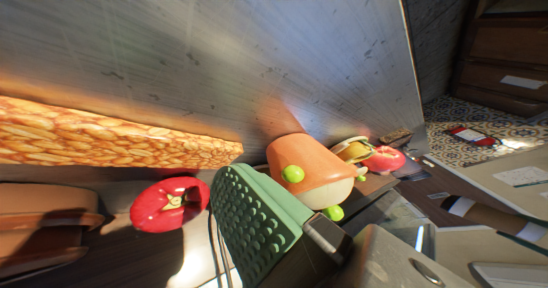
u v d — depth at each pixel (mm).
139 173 108
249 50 52
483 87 1258
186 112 69
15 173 72
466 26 919
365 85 91
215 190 62
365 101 109
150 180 124
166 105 62
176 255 178
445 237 1662
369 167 230
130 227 178
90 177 94
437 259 1688
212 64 53
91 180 98
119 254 157
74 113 50
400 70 88
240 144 107
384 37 63
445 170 1741
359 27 56
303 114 100
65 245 82
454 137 1710
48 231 78
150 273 157
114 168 93
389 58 76
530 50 781
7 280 91
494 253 1400
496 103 1382
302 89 78
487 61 991
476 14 779
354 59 70
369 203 600
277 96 77
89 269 140
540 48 746
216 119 79
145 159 75
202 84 58
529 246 226
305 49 58
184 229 203
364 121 145
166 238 186
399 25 60
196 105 67
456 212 292
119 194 131
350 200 496
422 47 994
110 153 64
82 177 92
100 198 127
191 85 57
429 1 721
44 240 74
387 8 53
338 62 68
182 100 62
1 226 63
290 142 108
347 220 421
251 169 56
